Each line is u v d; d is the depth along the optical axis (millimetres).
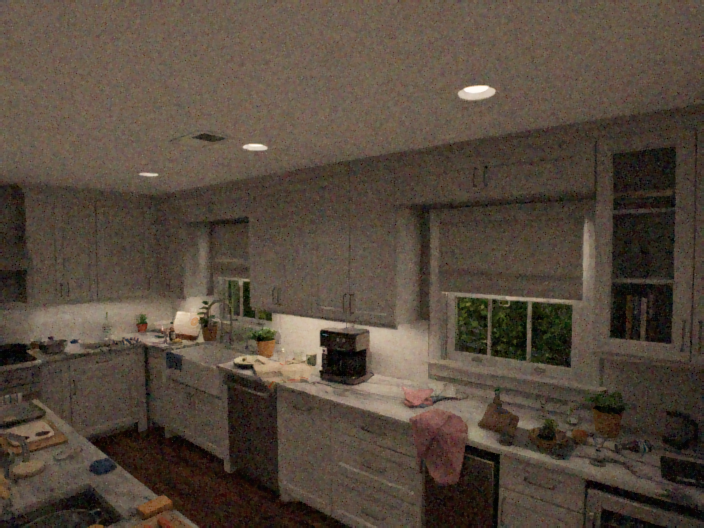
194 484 3269
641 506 1601
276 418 3016
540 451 1925
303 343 3695
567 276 2288
